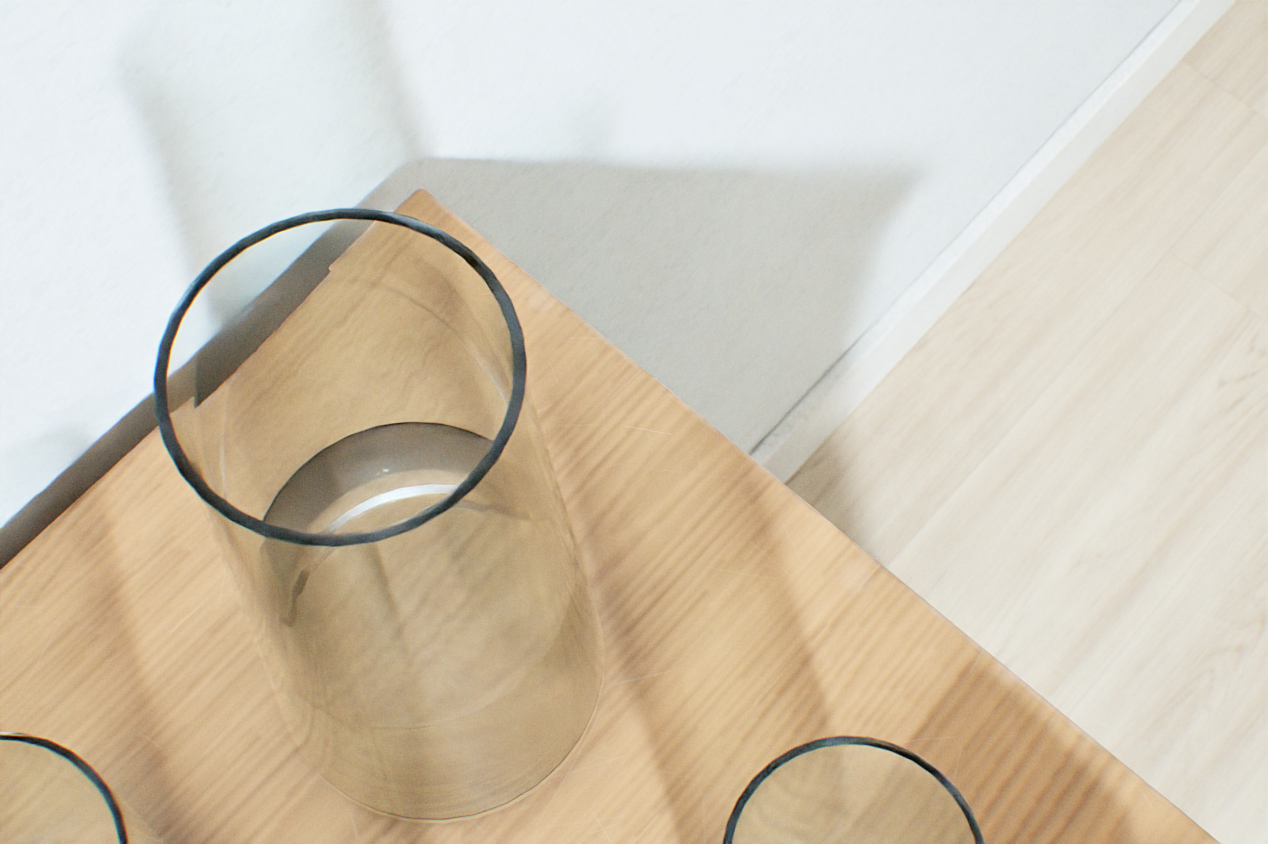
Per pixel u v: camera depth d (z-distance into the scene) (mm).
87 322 541
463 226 608
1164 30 1546
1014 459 1525
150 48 478
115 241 525
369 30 558
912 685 550
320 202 605
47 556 562
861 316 1389
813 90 937
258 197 571
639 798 536
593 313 895
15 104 450
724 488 574
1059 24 1269
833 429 1524
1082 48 1380
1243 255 1600
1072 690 1450
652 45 736
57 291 518
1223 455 1528
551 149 725
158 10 470
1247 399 1548
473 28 609
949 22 1051
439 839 531
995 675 552
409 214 609
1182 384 1553
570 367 589
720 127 863
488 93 649
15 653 550
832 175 1069
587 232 816
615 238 850
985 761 542
